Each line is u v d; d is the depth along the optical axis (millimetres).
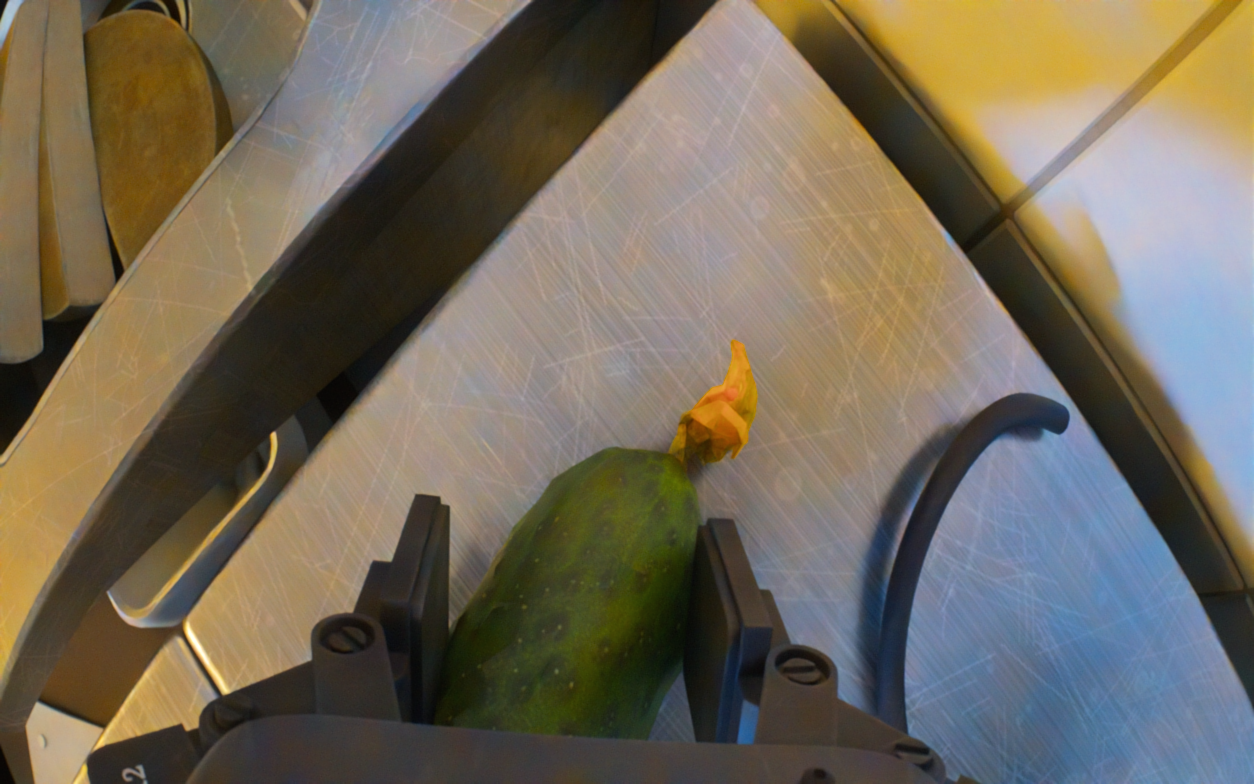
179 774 101
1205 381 214
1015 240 258
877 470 219
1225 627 268
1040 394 226
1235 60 144
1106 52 181
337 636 127
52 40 295
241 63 358
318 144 231
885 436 221
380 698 113
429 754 93
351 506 207
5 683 198
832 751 104
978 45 219
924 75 247
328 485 208
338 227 238
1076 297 248
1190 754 214
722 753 101
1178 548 272
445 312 217
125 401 215
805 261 226
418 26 239
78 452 212
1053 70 201
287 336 255
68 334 333
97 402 214
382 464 210
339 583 204
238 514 622
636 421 216
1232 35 141
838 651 211
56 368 330
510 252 220
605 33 324
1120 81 182
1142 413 252
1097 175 209
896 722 200
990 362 226
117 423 214
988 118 235
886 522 217
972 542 218
